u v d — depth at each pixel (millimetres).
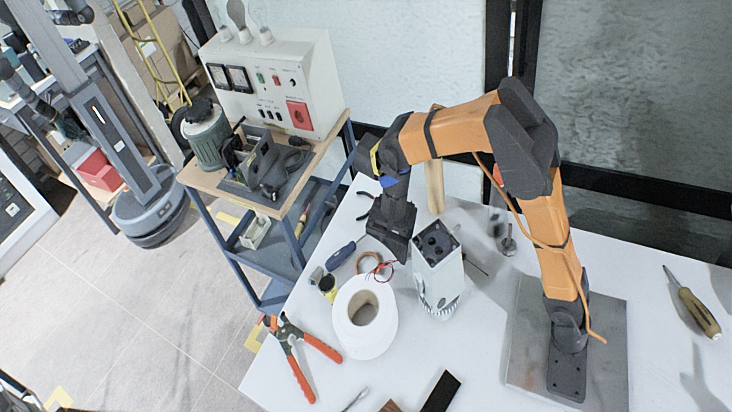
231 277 2074
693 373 686
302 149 1217
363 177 1198
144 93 2481
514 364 752
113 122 1991
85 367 1928
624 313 762
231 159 1202
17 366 2030
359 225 1082
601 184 1089
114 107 2669
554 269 631
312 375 847
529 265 890
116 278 2271
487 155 1232
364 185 1175
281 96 1188
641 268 825
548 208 561
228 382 1706
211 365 1777
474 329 828
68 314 2180
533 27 932
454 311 864
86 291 2262
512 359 758
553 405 707
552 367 723
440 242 757
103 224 2624
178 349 1870
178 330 1939
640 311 772
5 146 2736
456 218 1021
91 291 2252
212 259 2188
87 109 1876
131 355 1910
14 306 2325
